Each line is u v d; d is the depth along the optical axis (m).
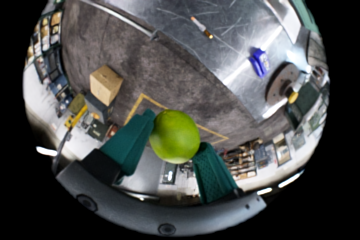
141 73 1.368
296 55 0.138
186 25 0.211
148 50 1.129
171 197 2.520
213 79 1.252
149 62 1.236
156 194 2.368
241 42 0.206
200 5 0.171
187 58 1.130
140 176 2.888
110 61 1.303
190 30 0.217
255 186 1.432
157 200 1.909
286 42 0.140
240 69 0.257
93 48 1.168
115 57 1.246
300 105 0.499
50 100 1.239
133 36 1.025
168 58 1.165
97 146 2.689
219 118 1.785
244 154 3.754
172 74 1.304
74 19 0.729
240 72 0.263
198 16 0.190
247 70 0.253
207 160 0.065
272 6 0.091
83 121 1.680
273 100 0.275
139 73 1.373
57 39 0.809
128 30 0.976
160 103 1.725
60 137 1.282
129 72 1.389
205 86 1.344
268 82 0.257
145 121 0.059
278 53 0.179
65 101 2.152
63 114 2.017
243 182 2.343
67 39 1.006
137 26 0.298
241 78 0.275
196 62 1.143
